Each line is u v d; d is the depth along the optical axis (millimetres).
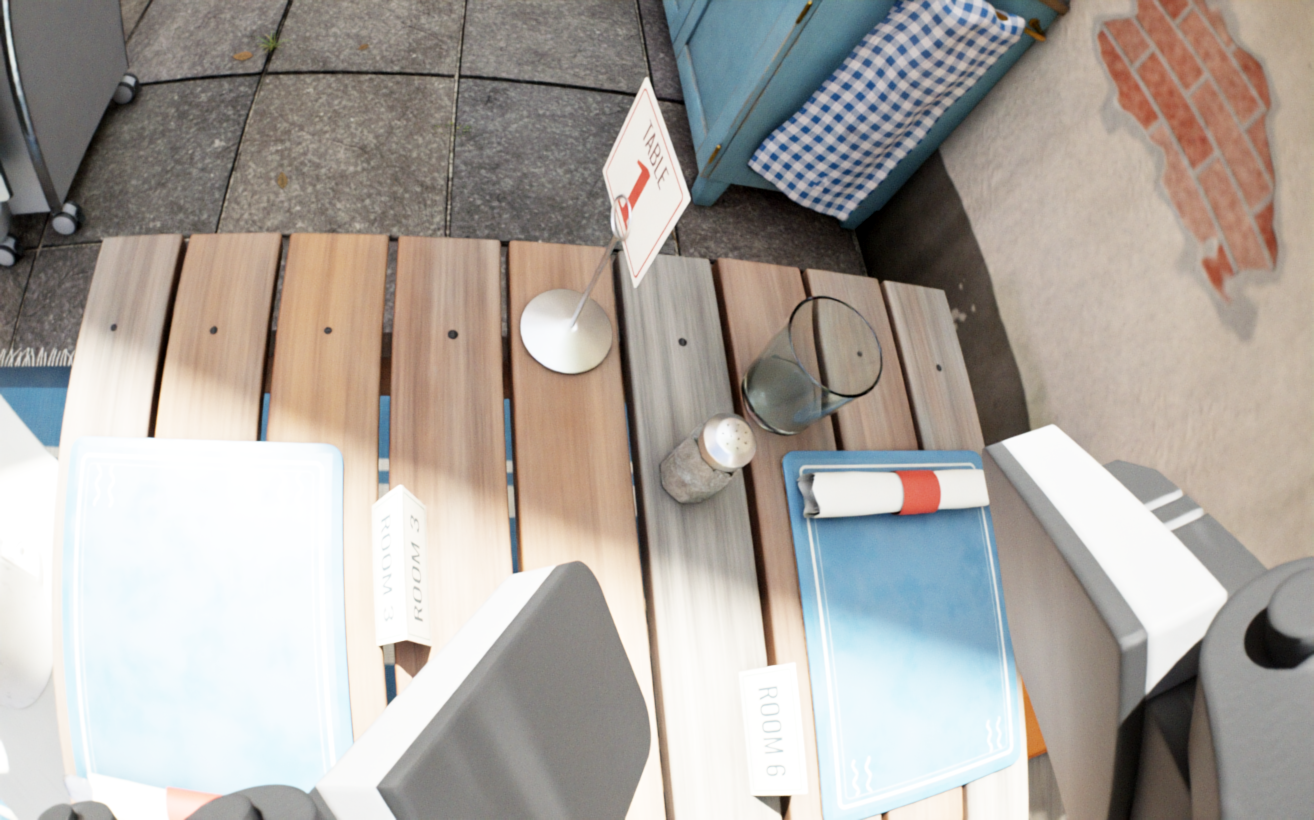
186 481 436
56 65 867
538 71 1660
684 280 614
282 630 424
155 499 424
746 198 1689
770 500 564
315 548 450
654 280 605
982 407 1353
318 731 408
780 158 1412
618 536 520
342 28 1553
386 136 1471
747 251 1628
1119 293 1006
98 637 376
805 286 663
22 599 413
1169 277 894
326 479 468
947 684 546
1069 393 1129
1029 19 1059
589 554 509
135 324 462
